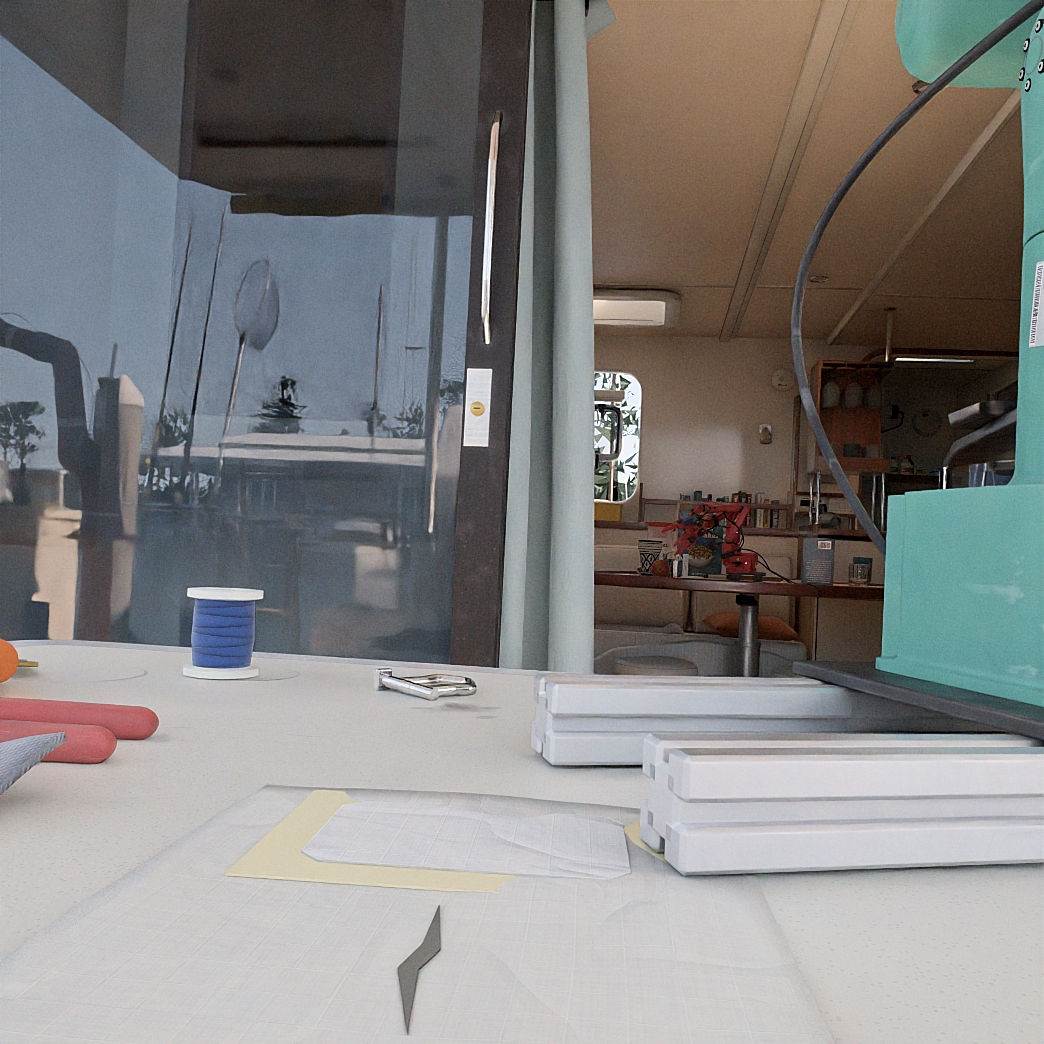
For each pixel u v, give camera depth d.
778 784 0.249
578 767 0.368
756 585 3.284
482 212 1.580
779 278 4.043
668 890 0.233
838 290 4.162
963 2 0.509
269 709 0.457
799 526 4.971
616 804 0.317
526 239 1.835
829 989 0.188
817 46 2.262
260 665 0.607
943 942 0.214
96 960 0.183
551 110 1.959
